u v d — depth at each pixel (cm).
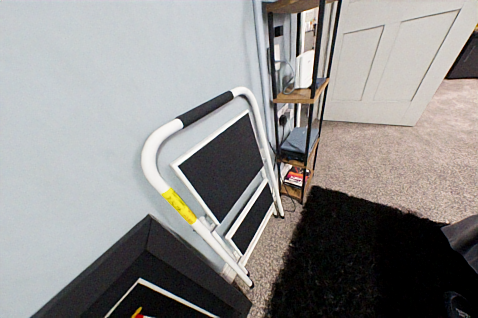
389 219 75.1
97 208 23.0
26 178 17.0
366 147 124.1
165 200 32.6
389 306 52.8
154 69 25.1
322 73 150.2
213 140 37.4
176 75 28.4
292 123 97.3
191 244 42.9
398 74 119.4
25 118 16.1
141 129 25.6
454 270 56.4
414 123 131.2
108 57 20.3
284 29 59.4
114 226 25.6
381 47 114.9
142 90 24.4
